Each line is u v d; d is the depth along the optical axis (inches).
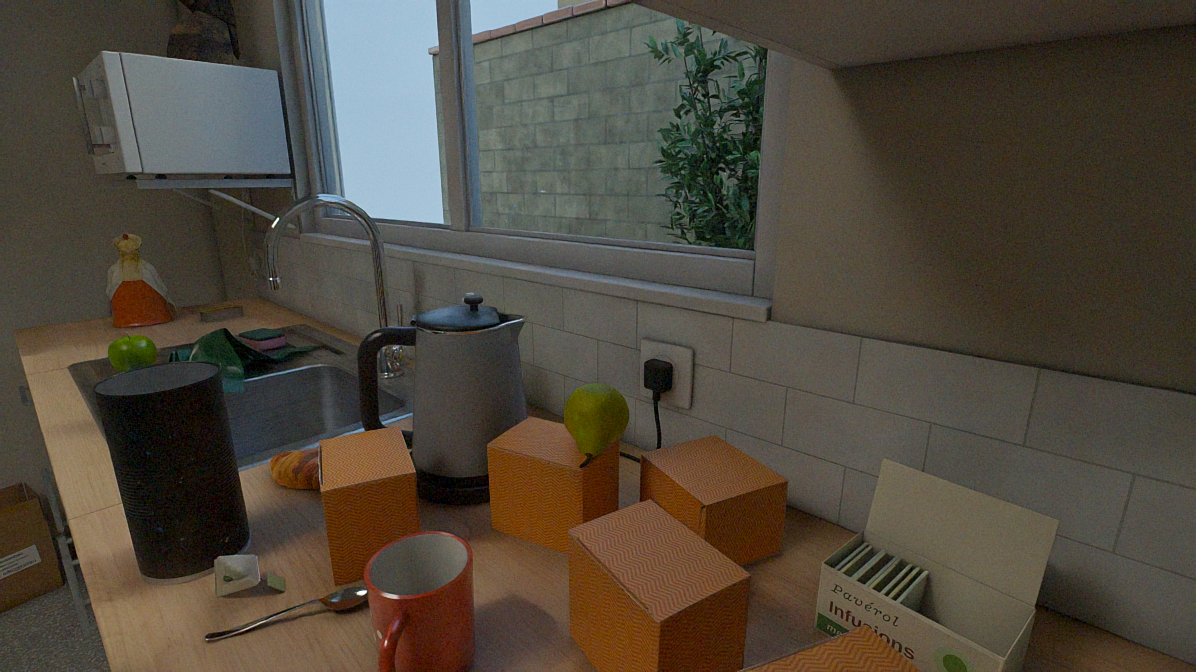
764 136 26.36
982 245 20.21
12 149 69.64
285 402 46.85
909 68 20.69
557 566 23.12
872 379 23.41
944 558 18.97
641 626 15.41
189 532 21.88
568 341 35.75
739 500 22.04
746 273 28.29
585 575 17.83
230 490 23.11
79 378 44.80
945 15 15.00
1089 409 18.77
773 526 23.30
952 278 21.04
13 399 73.69
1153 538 18.27
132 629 19.86
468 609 17.63
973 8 14.38
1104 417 18.54
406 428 36.02
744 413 27.94
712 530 21.75
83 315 77.29
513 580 22.31
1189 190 16.48
